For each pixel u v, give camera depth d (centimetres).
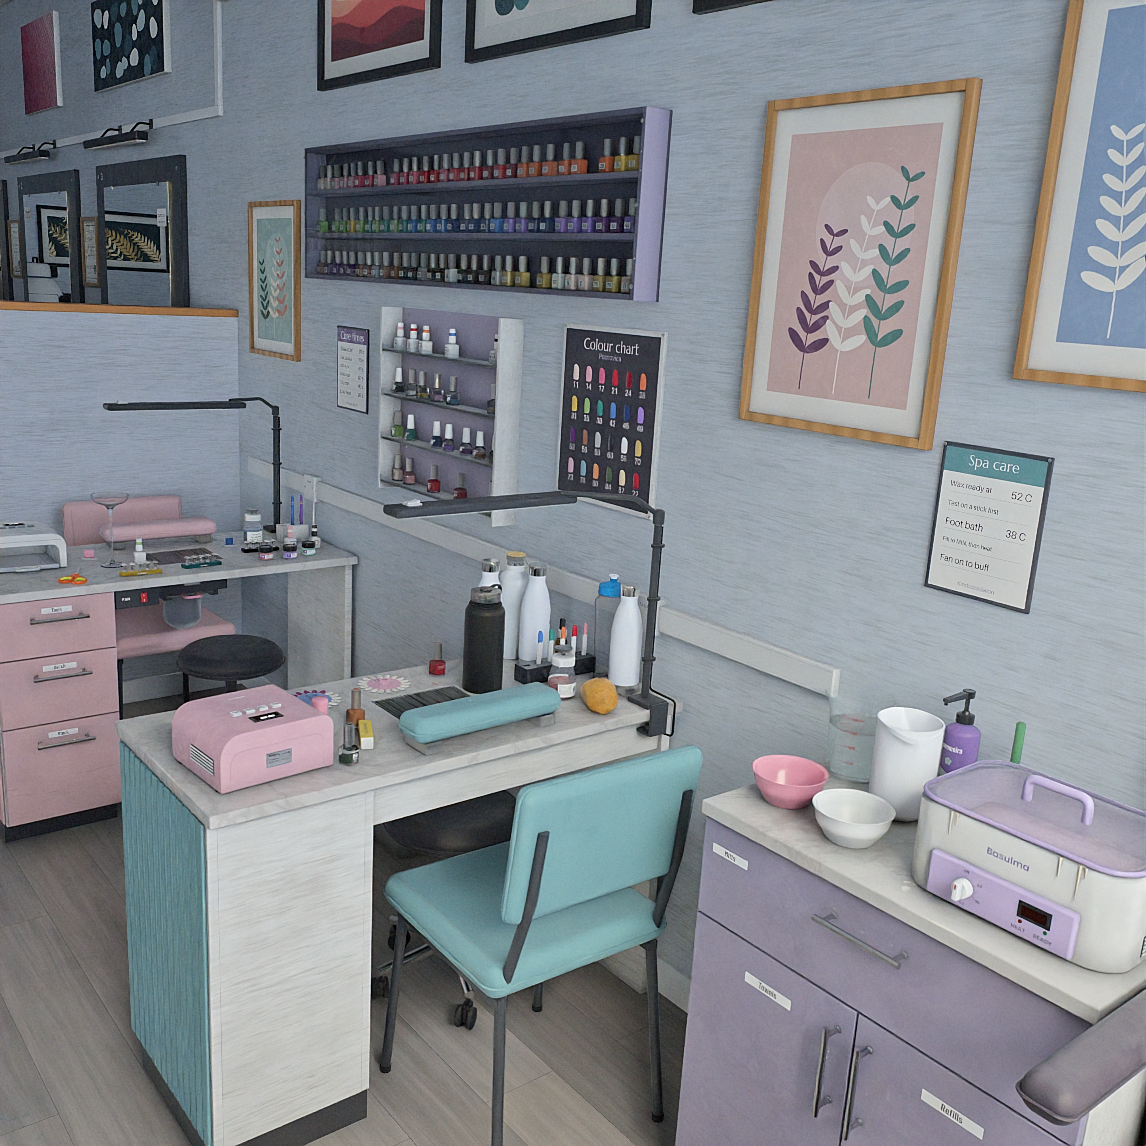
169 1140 222.3
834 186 212.6
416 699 250.2
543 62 276.3
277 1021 212.2
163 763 210.3
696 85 238.2
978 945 154.4
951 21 191.6
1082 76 174.6
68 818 340.8
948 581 203.1
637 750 258.6
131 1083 237.1
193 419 432.8
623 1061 253.0
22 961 275.9
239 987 205.3
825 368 218.8
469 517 323.8
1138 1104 158.2
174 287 474.9
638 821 207.5
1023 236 185.9
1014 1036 152.8
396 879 232.5
